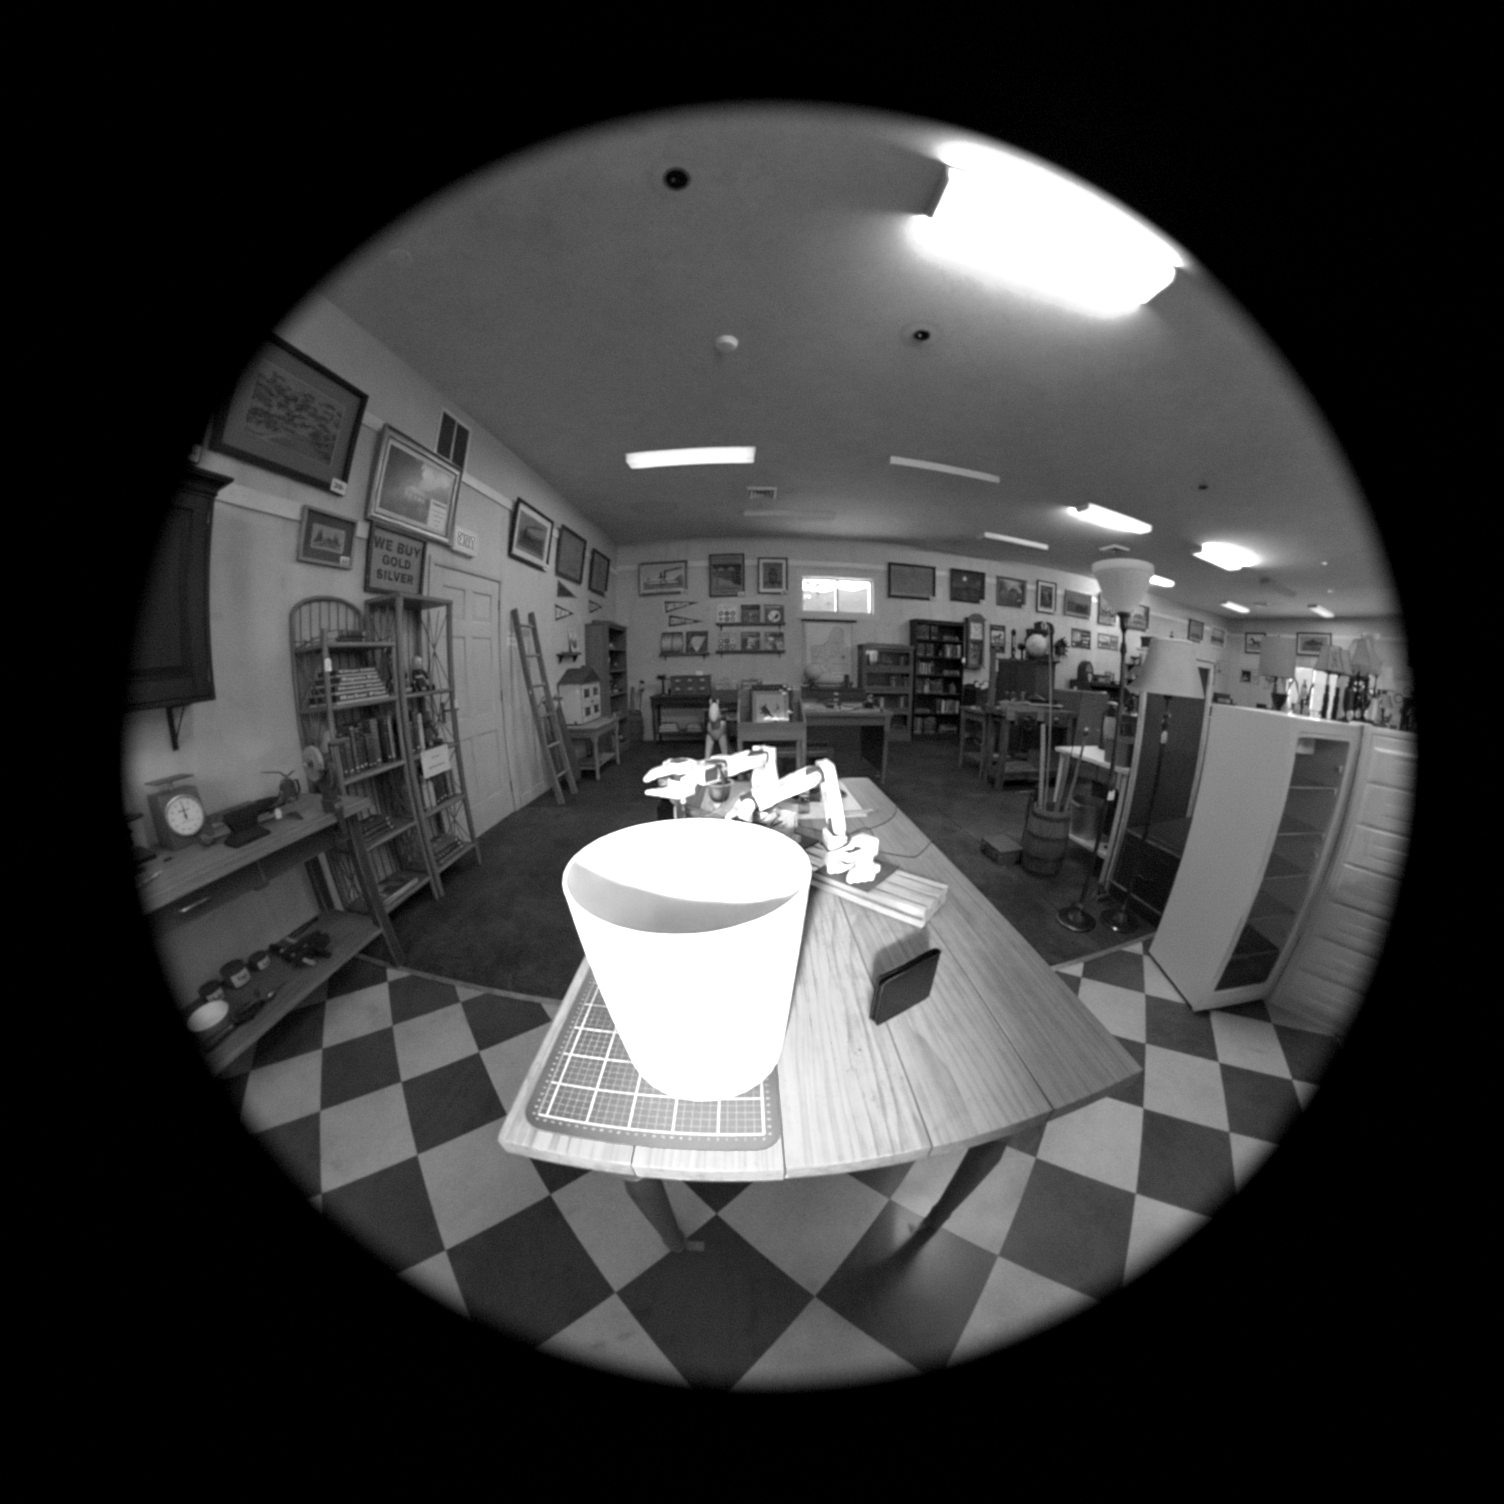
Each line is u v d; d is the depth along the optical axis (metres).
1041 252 0.838
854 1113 0.359
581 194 0.706
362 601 1.548
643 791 4.088
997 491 3.737
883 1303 0.391
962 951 0.641
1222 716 1.049
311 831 0.912
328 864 1.331
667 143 0.557
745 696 4.016
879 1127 0.336
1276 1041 0.652
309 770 0.950
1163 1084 0.728
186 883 0.442
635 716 6.339
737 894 0.545
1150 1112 0.660
